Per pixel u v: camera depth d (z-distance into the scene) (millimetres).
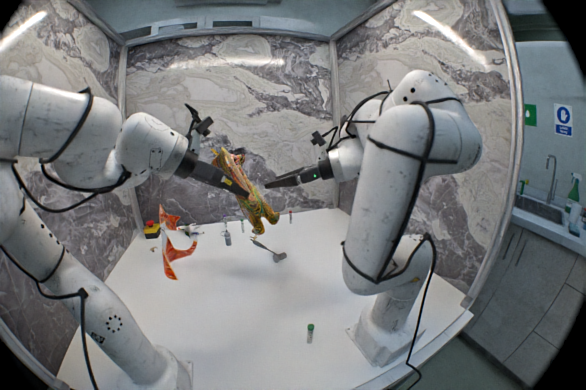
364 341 320
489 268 313
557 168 431
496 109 286
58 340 184
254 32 811
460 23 284
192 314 444
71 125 124
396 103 248
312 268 650
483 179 360
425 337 314
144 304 448
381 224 187
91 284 170
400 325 295
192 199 962
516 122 230
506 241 548
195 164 311
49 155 115
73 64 337
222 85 861
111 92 631
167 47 725
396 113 159
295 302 502
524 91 567
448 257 478
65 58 288
